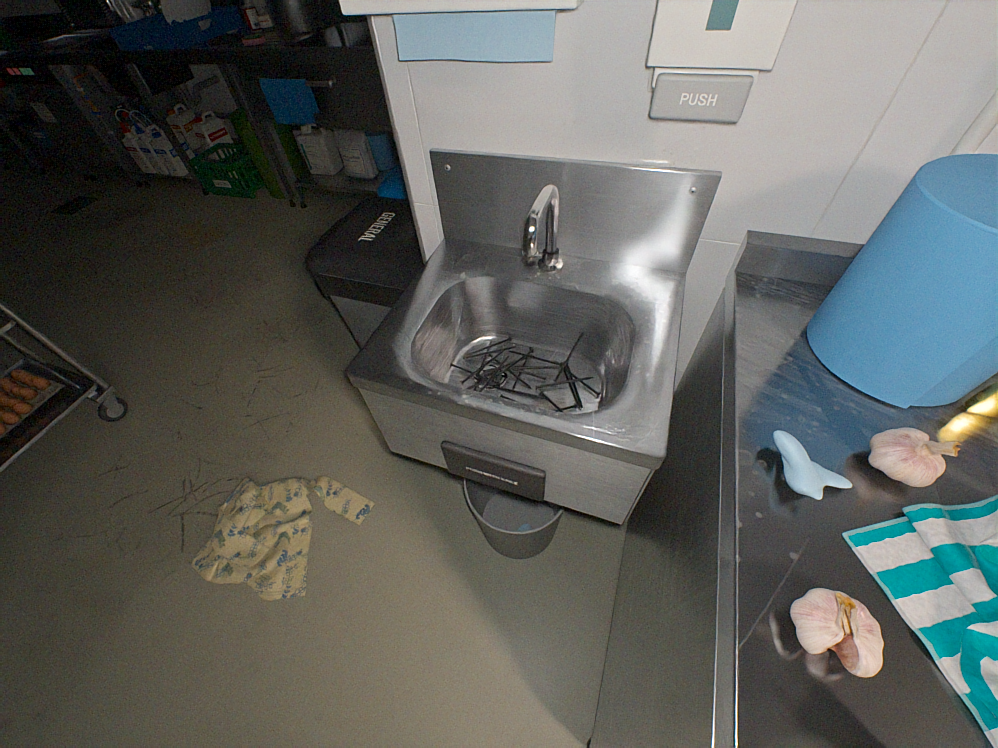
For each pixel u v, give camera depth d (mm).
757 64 382
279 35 2163
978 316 350
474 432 585
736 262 609
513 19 450
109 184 3206
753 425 446
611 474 537
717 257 642
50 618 1192
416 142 676
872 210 521
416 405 586
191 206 2833
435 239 818
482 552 1222
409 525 1291
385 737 968
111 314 2115
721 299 649
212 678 1069
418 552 1236
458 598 1148
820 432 434
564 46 509
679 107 429
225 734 993
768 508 388
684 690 402
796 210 553
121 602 1207
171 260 2403
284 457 1484
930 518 358
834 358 473
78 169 3230
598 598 1121
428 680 1033
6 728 1028
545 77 541
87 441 1600
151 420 1642
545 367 718
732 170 545
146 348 1923
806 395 464
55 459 1556
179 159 2823
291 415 1604
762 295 574
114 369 1849
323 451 1488
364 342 1329
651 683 519
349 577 1205
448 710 992
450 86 592
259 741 980
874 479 397
